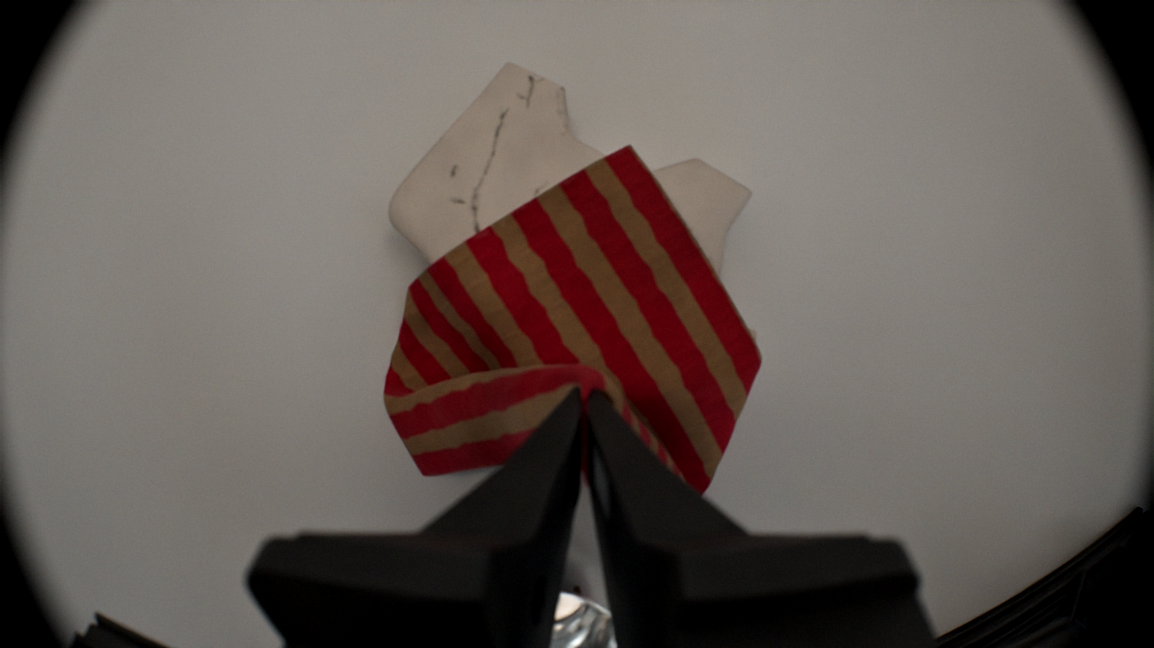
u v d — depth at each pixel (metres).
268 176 0.217
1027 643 0.051
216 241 0.219
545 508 0.078
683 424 0.202
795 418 0.224
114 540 0.235
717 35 0.211
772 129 0.214
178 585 0.236
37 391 0.227
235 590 0.235
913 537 0.229
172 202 0.218
